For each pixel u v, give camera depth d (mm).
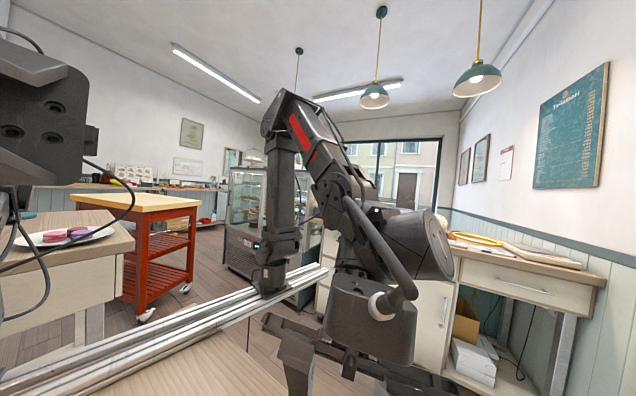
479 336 1127
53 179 69
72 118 74
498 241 1067
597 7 723
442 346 895
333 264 1259
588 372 620
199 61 2216
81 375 165
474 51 1671
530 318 941
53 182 69
